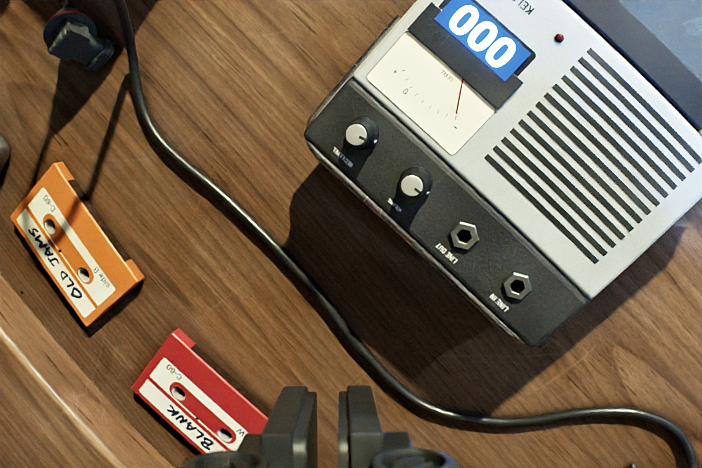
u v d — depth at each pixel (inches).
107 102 13.01
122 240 13.75
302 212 12.36
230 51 11.95
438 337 12.22
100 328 14.60
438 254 9.70
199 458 3.04
